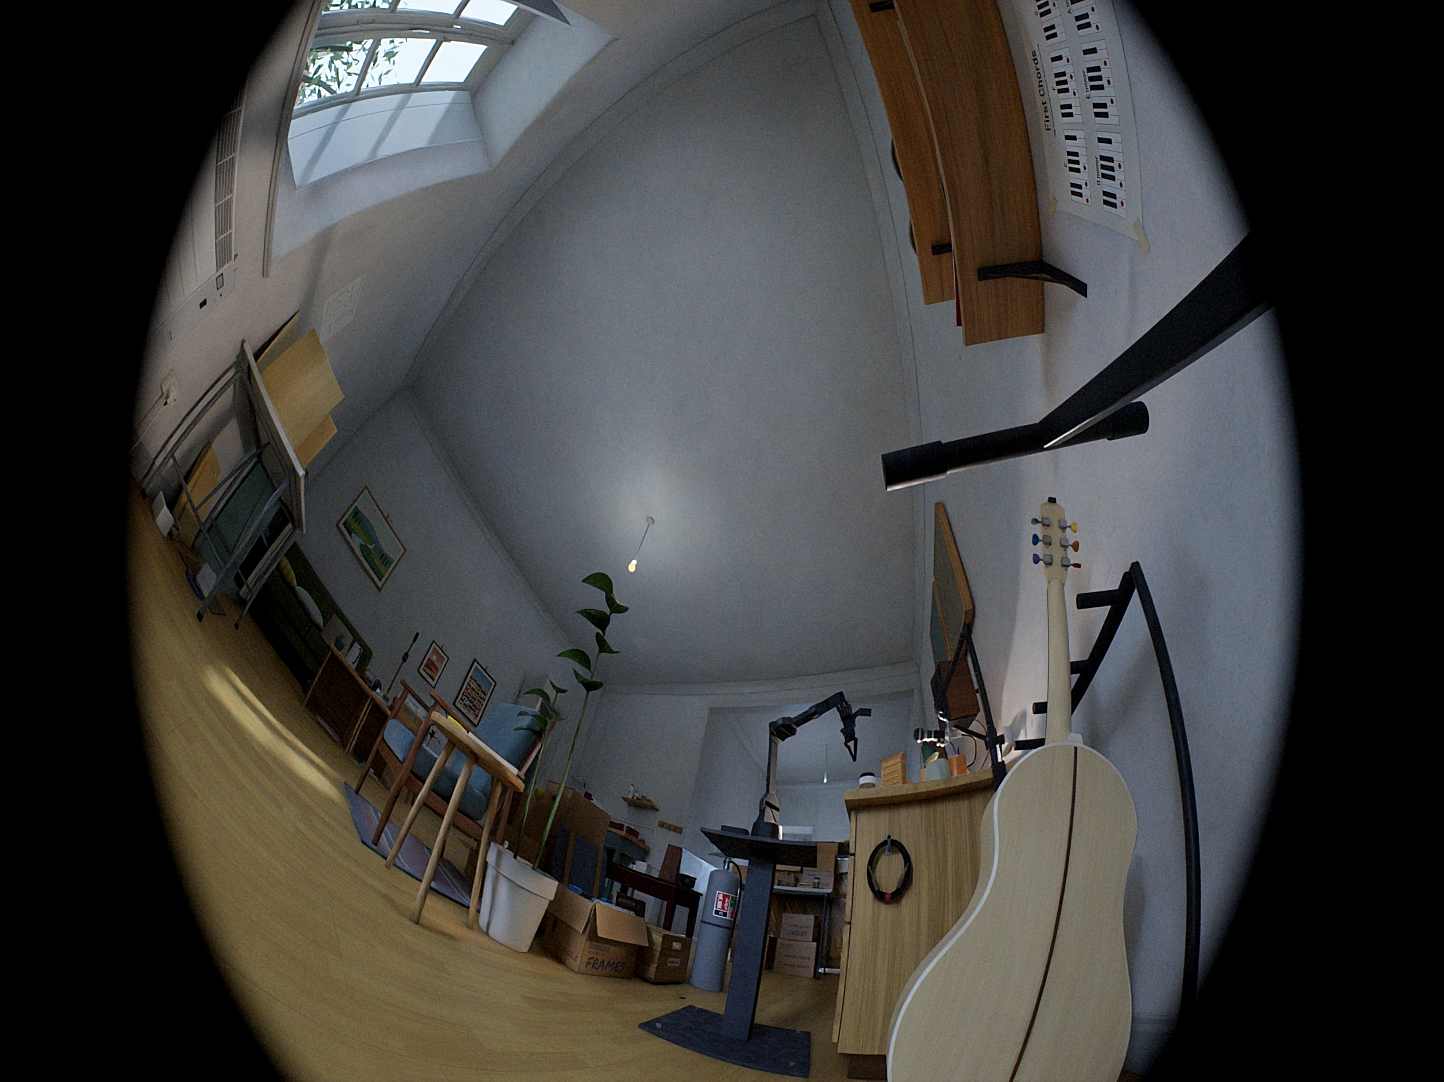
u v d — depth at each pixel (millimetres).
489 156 1300
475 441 3614
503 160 1335
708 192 1909
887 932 703
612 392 2948
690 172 1845
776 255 2072
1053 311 493
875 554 3285
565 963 974
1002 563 1122
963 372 1245
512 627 4717
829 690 4486
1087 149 195
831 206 1794
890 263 1873
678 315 2461
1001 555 1126
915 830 846
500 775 945
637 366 2766
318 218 502
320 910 212
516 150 1340
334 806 620
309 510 2057
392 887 558
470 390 3201
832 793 6713
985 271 548
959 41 281
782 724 1430
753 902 1040
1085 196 254
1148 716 275
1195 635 168
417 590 3369
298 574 1810
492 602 4445
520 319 2661
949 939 275
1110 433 224
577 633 5462
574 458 3456
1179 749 127
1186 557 194
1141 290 202
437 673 3461
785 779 7142
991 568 1259
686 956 1473
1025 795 315
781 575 3729
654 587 4314
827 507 3128
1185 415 167
